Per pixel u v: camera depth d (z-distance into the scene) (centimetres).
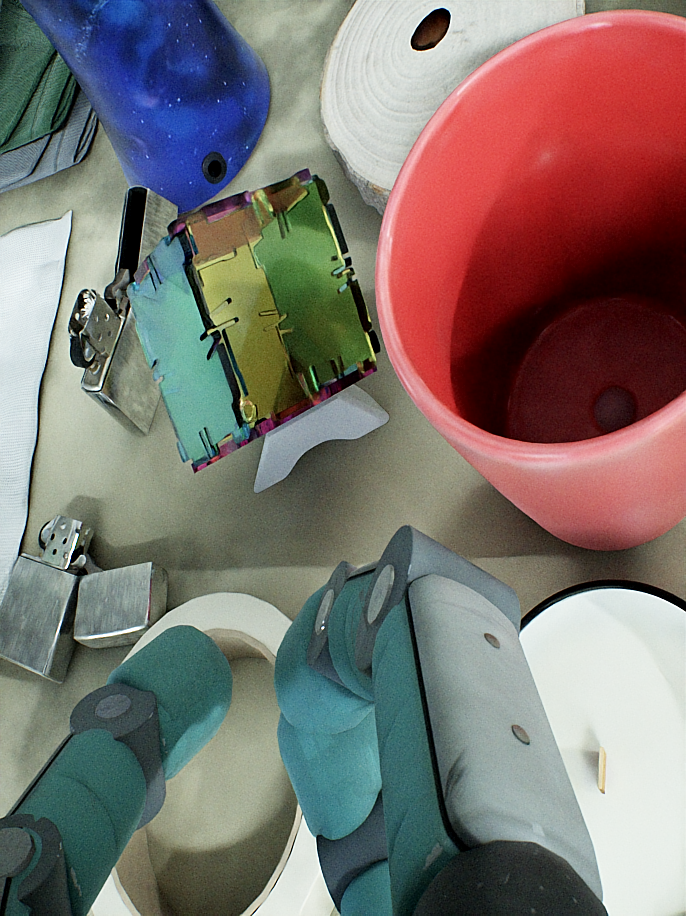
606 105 24.4
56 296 42.7
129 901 27.6
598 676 22.2
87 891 13.0
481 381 28.5
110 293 35.2
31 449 39.7
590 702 22.1
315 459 33.5
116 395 35.3
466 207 25.7
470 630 9.8
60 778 13.7
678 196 25.2
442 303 25.8
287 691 15.8
